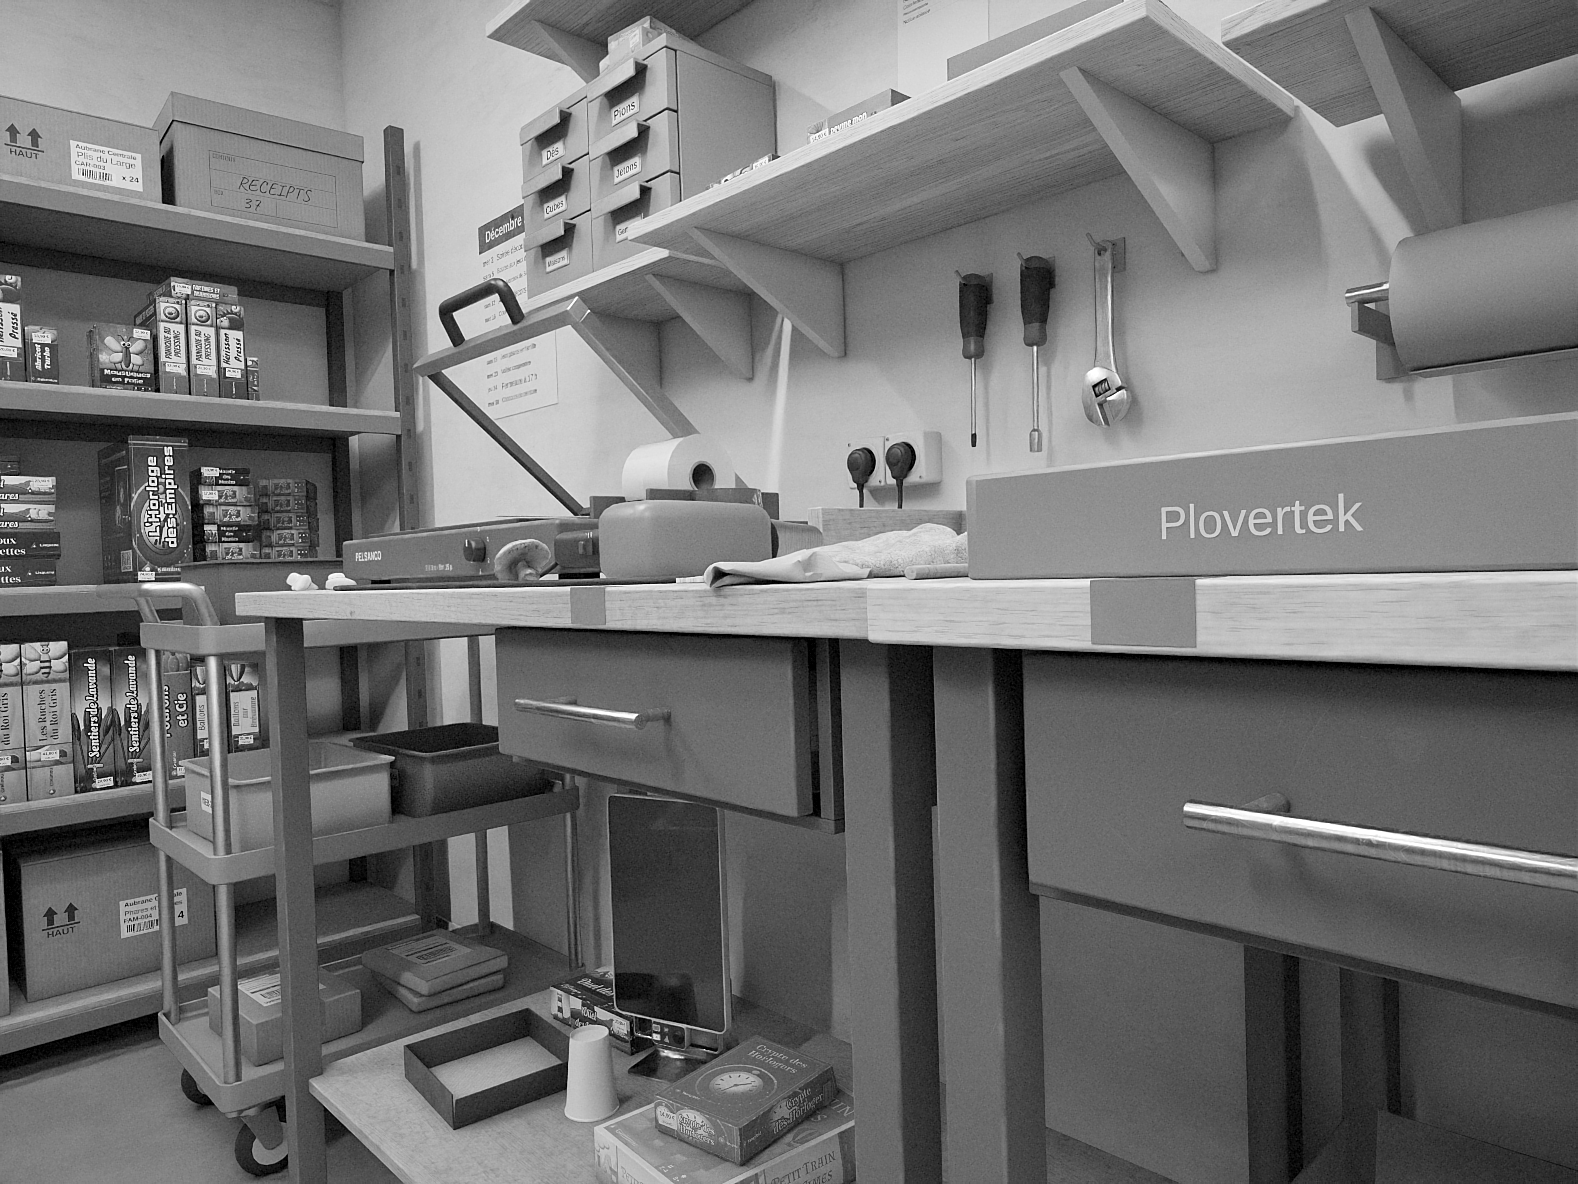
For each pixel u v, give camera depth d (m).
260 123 2.274
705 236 1.318
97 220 2.143
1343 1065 0.984
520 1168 1.219
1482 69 0.879
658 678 0.776
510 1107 1.353
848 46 1.470
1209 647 0.426
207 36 2.557
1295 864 0.428
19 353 1.951
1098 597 0.461
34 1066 2.007
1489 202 0.927
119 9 2.430
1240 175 1.083
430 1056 1.472
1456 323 0.824
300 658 1.450
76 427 2.346
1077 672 0.498
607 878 2.003
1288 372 1.056
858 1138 0.653
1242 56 0.842
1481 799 0.379
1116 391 1.153
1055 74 0.927
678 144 1.456
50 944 2.034
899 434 1.382
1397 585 0.375
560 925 2.137
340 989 1.769
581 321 1.281
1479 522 0.395
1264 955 1.033
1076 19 0.933
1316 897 0.423
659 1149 1.131
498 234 2.206
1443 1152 0.770
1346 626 0.388
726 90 1.510
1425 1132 0.780
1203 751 0.454
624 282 1.546
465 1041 1.503
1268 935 0.438
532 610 0.859
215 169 2.221
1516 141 0.910
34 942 2.017
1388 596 0.377
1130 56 0.898
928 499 1.399
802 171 1.135
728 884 1.738
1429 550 0.407
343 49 2.769
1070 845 0.504
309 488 2.540
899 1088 0.627
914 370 1.407
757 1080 1.194
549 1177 1.198
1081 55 0.894
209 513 2.175
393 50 2.546
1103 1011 1.238
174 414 2.102
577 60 1.688
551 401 2.079
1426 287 0.832
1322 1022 1.057
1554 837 0.364
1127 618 0.451
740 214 1.266
